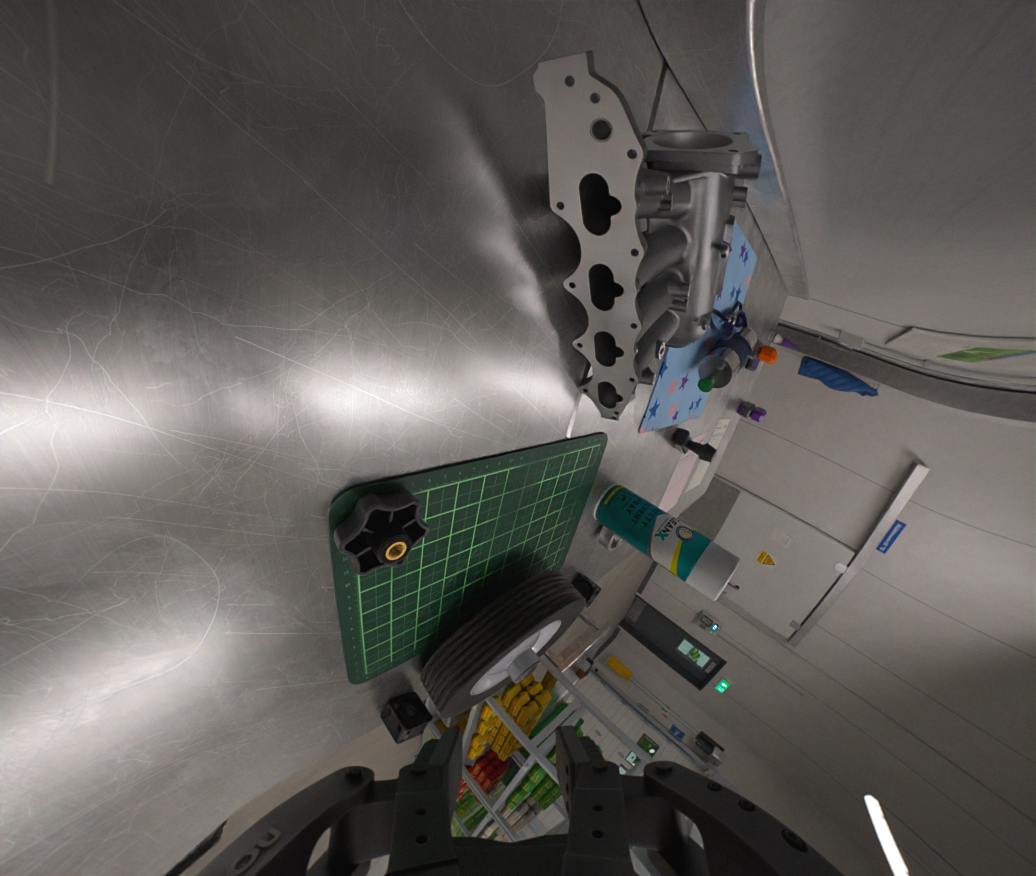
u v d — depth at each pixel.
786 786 4.410
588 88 0.118
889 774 3.641
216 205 0.096
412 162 0.136
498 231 0.184
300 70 0.092
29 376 0.083
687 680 5.862
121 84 0.075
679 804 0.066
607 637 6.821
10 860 0.144
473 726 1.743
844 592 3.902
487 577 0.341
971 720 3.140
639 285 0.199
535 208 0.192
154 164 0.081
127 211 0.082
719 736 5.165
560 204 0.178
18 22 0.069
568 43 0.148
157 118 0.079
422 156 0.137
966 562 2.969
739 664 5.116
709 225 0.212
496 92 0.141
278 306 0.128
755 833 0.053
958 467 2.928
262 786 0.244
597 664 6.388
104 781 0.151
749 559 4.812
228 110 0.086
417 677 0.344
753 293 0.580
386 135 0.122
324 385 0.158
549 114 0.135
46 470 0.092
